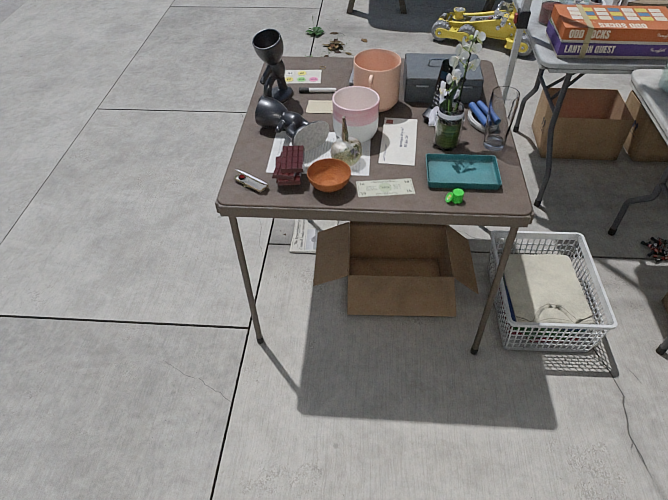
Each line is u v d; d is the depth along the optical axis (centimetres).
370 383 181.1
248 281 167.0
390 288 182.6
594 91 268.6
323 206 138.3
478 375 182.5
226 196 141.8
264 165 150.9
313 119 167.0
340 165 143.8
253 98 176.5
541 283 194.3
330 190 137.5
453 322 198.1
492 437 167.2
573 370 183.2
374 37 365.7
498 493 155.4
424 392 178.4
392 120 165.5
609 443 165.2
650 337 192.1
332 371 184.6
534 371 183.2
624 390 177.7
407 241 211.9
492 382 180.6
